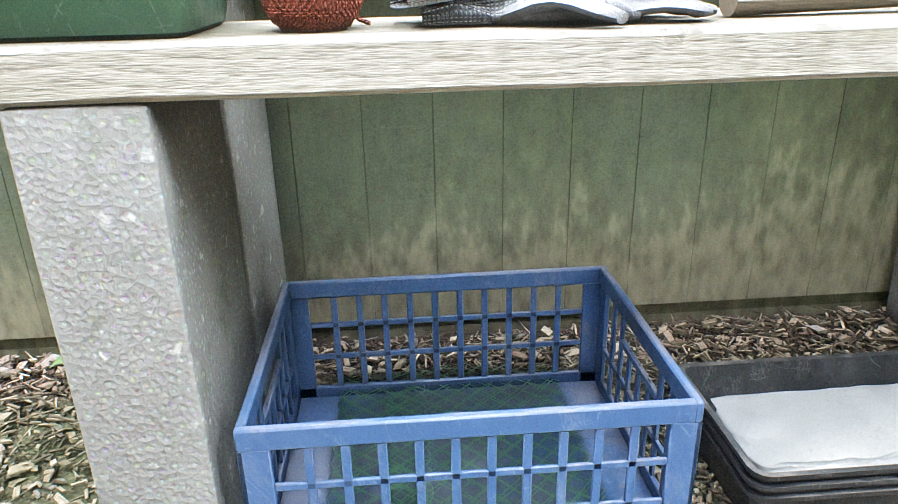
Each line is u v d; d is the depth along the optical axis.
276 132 0.949
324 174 0.976
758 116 0.991
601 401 0.884
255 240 0.806
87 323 0.525
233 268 0.695
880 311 1.097
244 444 0.579
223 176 0.672
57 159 0.478
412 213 1.006
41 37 0.481
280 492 0.738
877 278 1.104
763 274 1.086
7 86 0.457
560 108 0.966
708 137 0.997
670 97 0.972
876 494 0.656
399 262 1.033
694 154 1.005
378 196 0.993
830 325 1.094
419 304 1.061
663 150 0.999
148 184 0.491
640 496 0.725
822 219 1.059
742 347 1.013
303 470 0.775
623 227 1.039
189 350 0.541
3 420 0.884
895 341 1.040
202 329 0.576
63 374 0.987
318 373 0.969
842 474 0.644
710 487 0.748
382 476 0.602
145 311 0.525
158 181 0.491
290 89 0.471
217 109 0.667
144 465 0.576
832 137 1.011
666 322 1.119
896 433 0.730
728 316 1.096
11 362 1.032
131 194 0.492
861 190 1.046
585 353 0.914
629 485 0.626
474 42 0.469
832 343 1.014
